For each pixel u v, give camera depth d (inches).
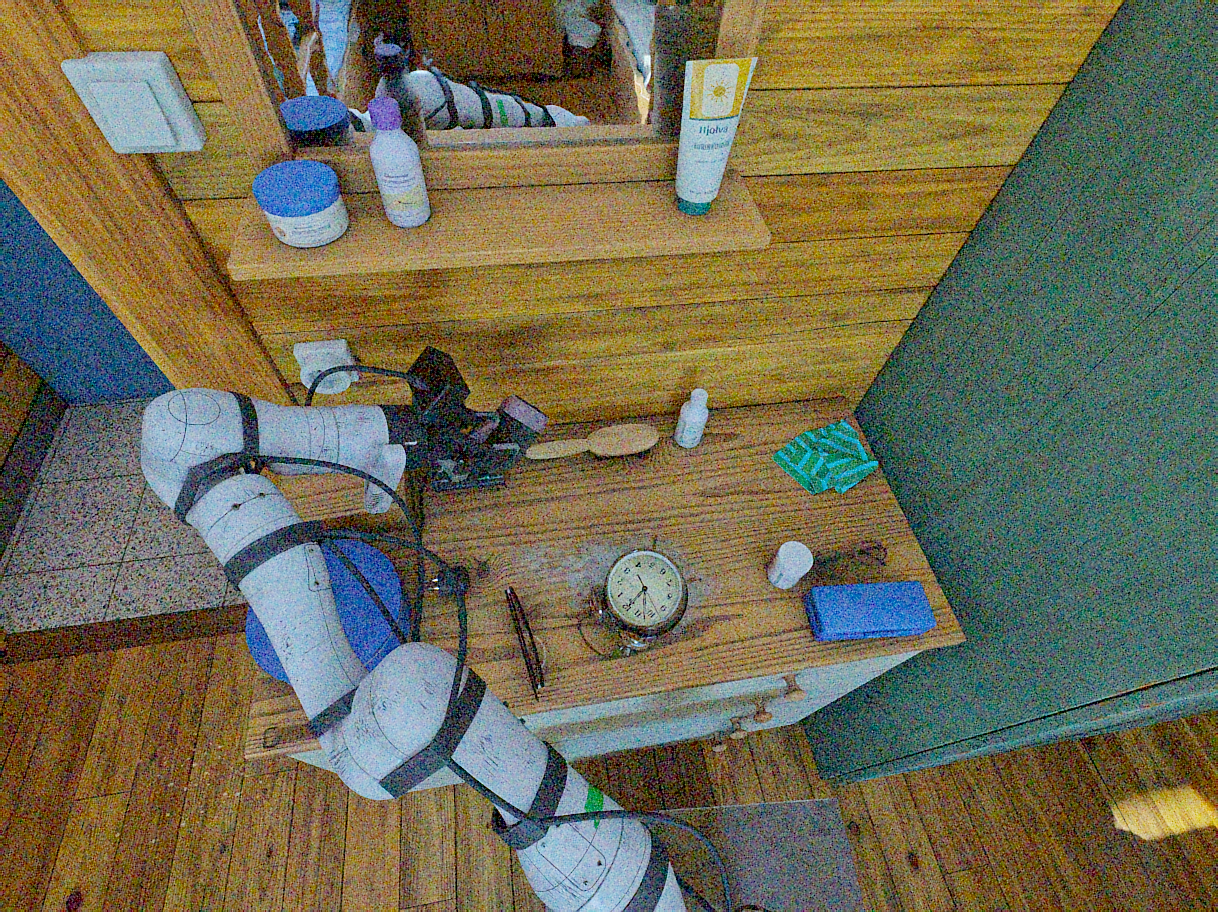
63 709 57.67
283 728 29.04
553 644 32.15
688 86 20.82
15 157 21.20
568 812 18.47
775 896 31.63
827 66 23.93
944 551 37.13
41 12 18.06
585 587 34.09
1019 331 30.02
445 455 26.22
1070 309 27.18
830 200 29.29
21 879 50.22
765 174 27.56
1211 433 22.15
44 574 65.07
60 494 70.61
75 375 74.23
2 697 57.20
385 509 24.68
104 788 54.21
